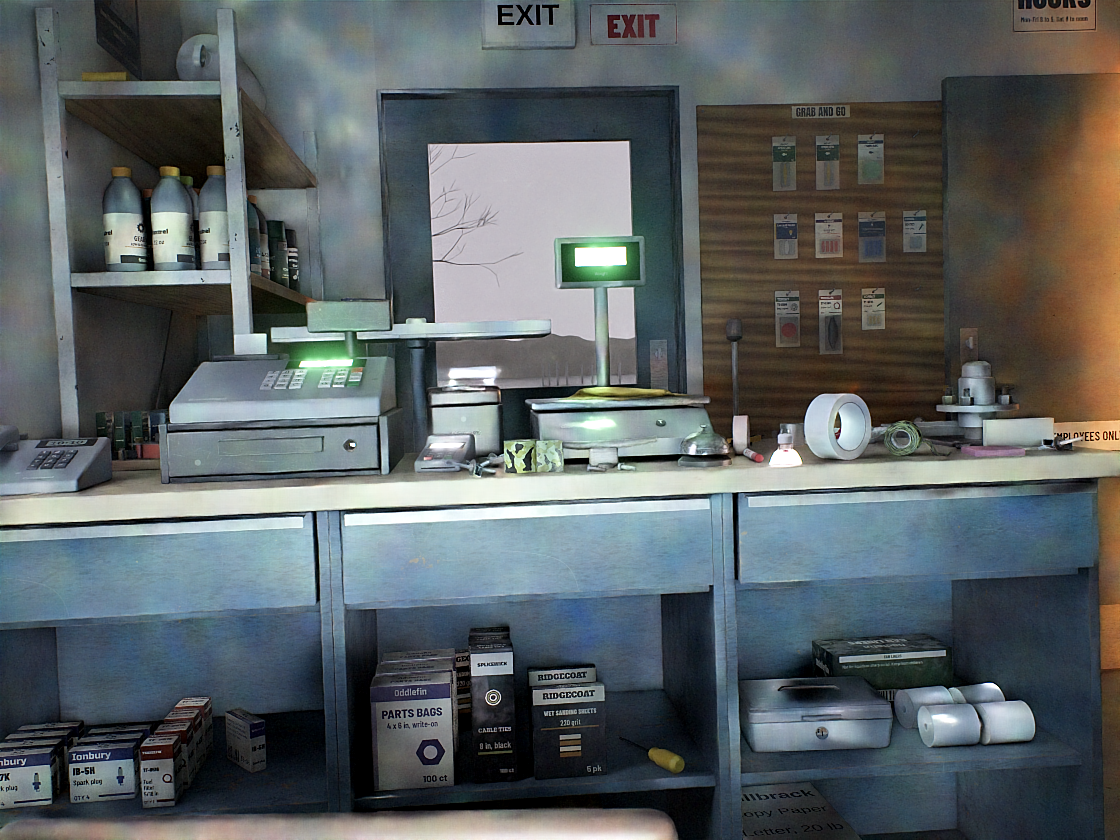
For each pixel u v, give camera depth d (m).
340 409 1.756
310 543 1.644
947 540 1.728
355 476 1.738
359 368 1.894
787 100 3.661
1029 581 1.960
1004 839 2.100
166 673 2.153
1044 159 3.626
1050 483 1.720
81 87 2.286
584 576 1.682
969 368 1.981
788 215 3.660
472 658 1.751
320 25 3.522
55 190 2.288
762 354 3.678
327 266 3.558
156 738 1.743
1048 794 1.929
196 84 2.305
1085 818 1.816
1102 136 3.639
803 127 3.656
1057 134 3.626
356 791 1.749
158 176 3.157
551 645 2.215
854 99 3.680
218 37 2.302
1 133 2.111
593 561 1.682
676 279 3.703
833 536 1.712
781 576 1.708
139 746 1.800
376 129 3.551
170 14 3.370
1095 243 3.654
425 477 1.682
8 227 2.122
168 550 1.627
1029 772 1.992
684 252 3.655
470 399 1.969
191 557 1.630
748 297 3.666
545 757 1.767
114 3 2.823
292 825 0.621
